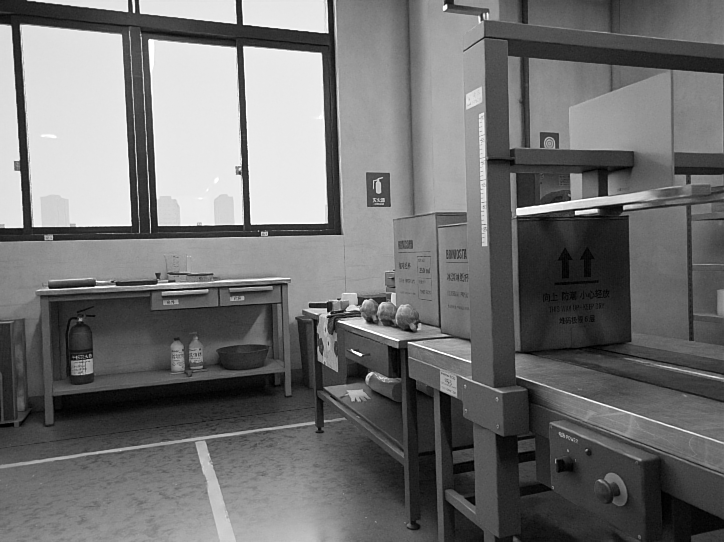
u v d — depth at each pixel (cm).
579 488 112.6
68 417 369.7
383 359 211.5
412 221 244.5
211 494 240.7
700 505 92.8
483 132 133.2
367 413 262.1
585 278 172.5
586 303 172.8
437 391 180.2
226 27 431.1
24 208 391.1
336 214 462.0
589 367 143.6
